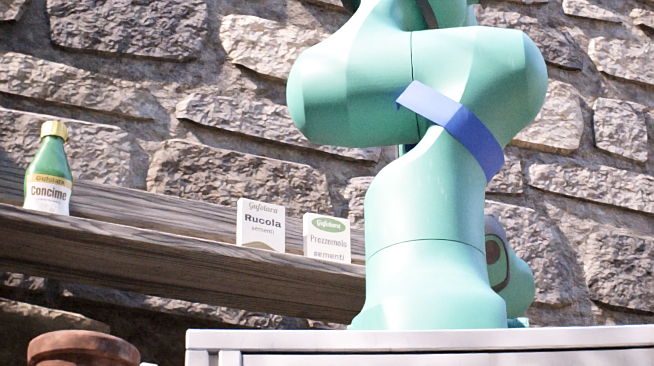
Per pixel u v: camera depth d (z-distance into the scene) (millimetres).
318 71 1236
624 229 2534
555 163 2536
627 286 2450
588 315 2387
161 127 2195
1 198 1936
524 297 1736
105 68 2205
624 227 2537
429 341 926
